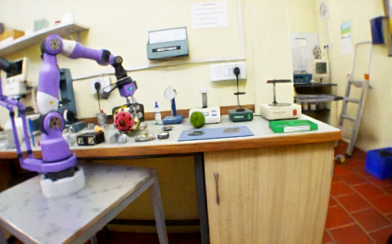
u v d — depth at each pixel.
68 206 0.521
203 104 1.204
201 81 1.286
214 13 1.205
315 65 3.275
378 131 2.228
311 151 0.777
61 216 0.471
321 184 0.800
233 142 0.759
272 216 0.835
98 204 0.535
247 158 0.794
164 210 1.459
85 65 1.300
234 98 1.295
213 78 1.237
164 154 0.818
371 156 1.916
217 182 0.776
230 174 0.808
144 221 1.375
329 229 1.299
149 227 1.494
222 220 0.848
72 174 0.607
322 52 3.530
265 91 1.233
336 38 2.989
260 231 0.851
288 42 1.172
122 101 1.332
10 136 0.944
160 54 1.195
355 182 1.831
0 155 0.834
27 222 0.430
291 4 3.497
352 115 2.810
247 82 1.273
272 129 0.815
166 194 1.434
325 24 3.251
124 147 0.784
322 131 0.749
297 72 3.369
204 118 0.980
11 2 1.227
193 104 1.314
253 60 1.213
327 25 3.185
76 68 1.306
